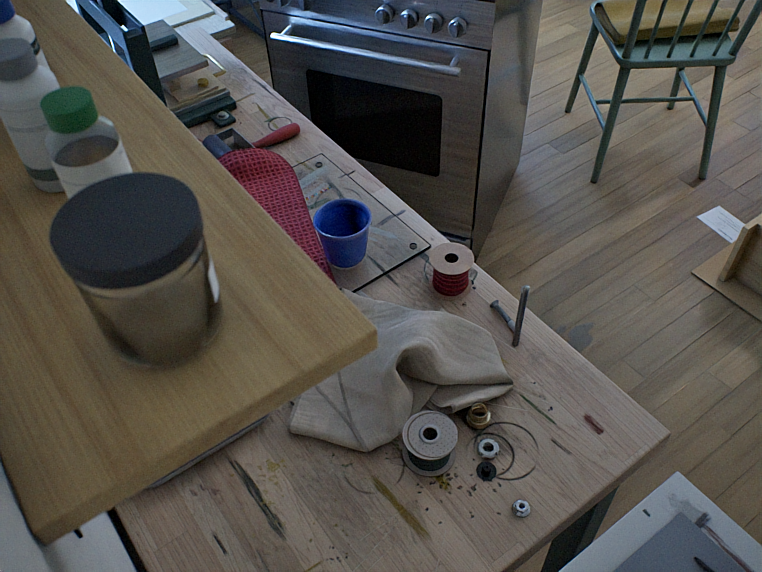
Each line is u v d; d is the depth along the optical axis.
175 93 1.359
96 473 0.371
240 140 1.294
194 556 0.807
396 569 0.792
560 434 0.898
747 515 1.711
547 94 2.902
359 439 0.879
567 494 0.845
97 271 0.346
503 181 2.348
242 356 0.418
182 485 0.866
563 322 2.117
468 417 0.905
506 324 1.017
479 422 0.899
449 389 0.939
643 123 2.756
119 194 0.383
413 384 0.946
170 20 1.734
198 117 1.348
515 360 0.975
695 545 0.776
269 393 0.402
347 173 1.250
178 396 0.401
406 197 2.078
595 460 0.873
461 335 0.971
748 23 2.130
